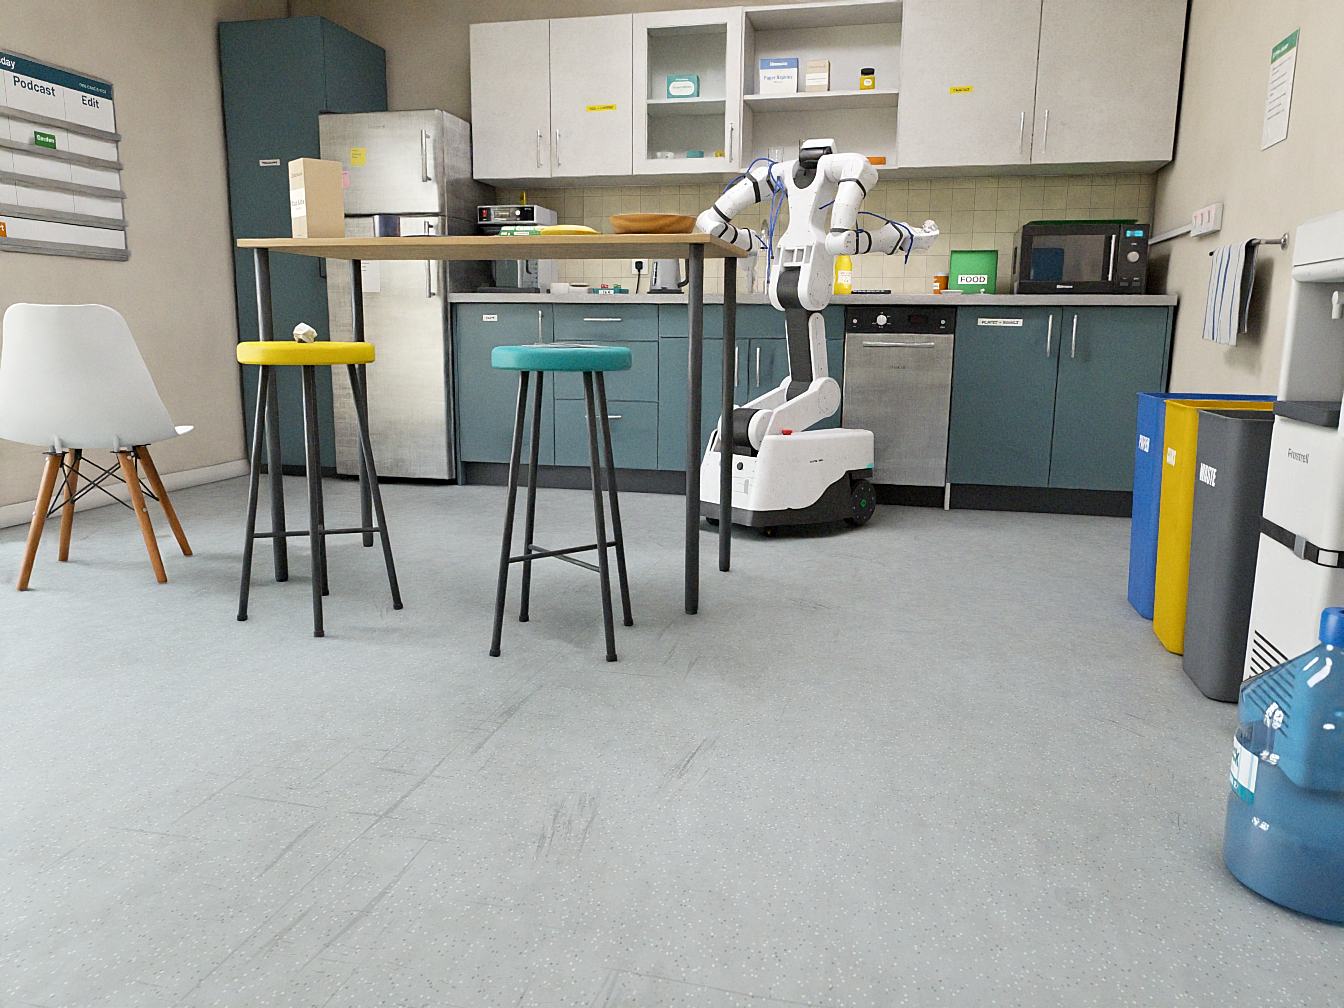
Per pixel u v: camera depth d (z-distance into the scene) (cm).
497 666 223.5
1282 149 284.1
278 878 137.5
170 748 179.0
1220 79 347.3
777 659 230.1
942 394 411.2
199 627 249.7
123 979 116.2
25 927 126.0
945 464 415.9
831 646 239.9
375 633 246.3
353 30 507.9
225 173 474.6
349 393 469.0
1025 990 115.9
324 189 275.8
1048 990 115.9
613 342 442.0
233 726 188.9
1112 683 216.8
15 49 362.1
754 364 428.7
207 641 238.9
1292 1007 113.5
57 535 354.4
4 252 361.9
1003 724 193.6
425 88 504.1
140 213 424.1
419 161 440.9
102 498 410.3
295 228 280.2
